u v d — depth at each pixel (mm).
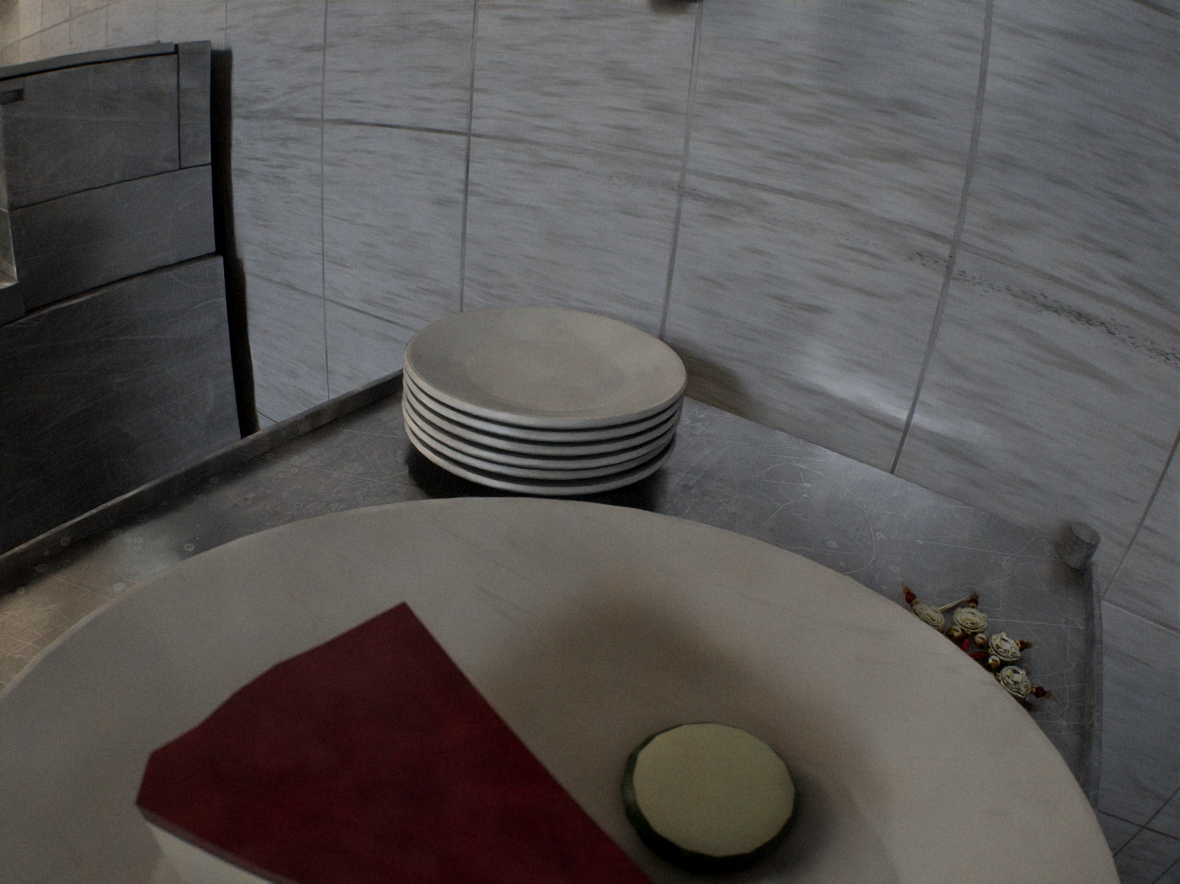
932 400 445
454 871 88
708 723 160
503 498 224
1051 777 127
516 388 400
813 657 179
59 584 294
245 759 100
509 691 175
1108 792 414
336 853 88
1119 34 269
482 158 602
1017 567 348
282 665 119
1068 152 326
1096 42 283
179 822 88
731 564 206
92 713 141
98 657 153
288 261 816
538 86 542
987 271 390
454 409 368
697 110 474
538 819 96
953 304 413
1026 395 399
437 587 199
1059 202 342
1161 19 244
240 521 353
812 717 166
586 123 531
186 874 100
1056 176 337
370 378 797
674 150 497
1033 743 137
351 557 201
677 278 536
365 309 762
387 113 646
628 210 539
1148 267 314
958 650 168
